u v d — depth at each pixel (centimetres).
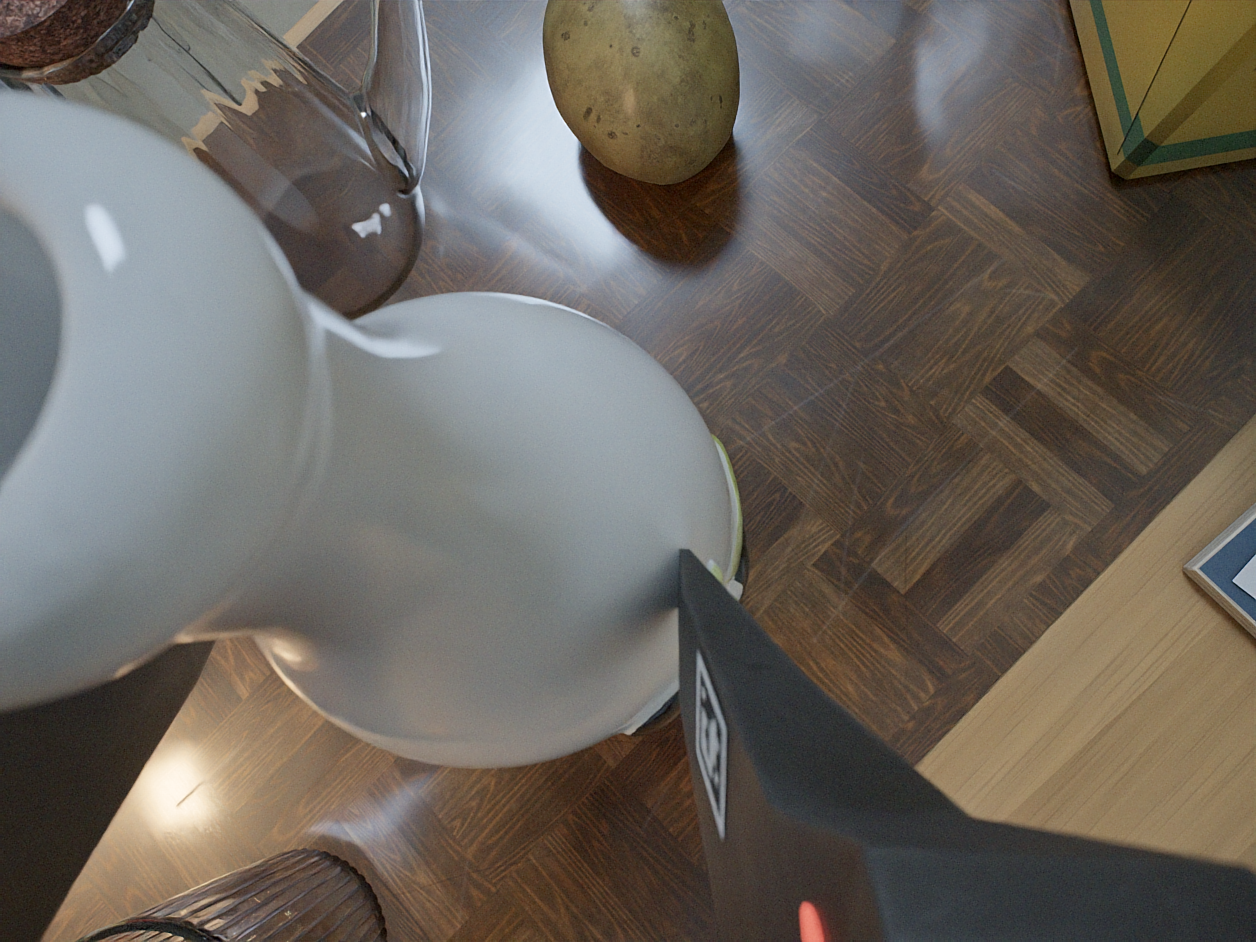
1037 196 30.7
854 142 32.1
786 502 30.0
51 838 9.6
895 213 31.4
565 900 28.7
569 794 29.3
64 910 31.2
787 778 7.0
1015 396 29.5
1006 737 27.7
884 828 5.5
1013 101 31.5
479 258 33.6
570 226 33.2
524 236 33.4
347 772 30.6
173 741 31.8
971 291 30.4
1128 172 29.5
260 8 127.6
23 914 9.3
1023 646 28.1
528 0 35.4
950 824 5.9
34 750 9.2
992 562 28.7
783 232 31.9
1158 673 27.4
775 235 31.9
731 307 31.7
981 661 28.2
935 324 30.4
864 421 30.2
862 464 29.9
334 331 6.1
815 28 33.2
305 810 30.6
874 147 32.0
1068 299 29.9
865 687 28.5
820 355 30.8
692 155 28.4
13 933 9.2
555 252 33.1
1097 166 30.6
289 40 36.9
